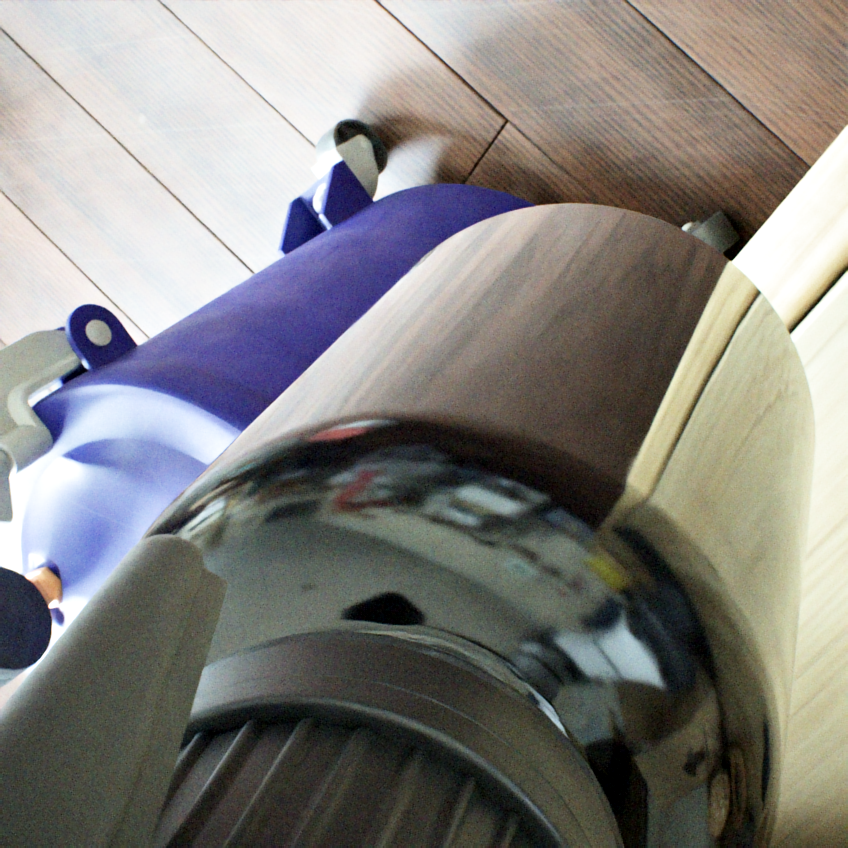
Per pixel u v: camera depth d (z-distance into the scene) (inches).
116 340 47.96
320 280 48.47
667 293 4.90
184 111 60.64
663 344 4.49
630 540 3.51
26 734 2.23
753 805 3.57
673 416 4.10
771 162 50.85
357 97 56.97
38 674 2.36
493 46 53.87
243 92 59.12
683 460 3.92
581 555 3.45
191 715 3.07
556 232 5.23
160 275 63.97
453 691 3.14
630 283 4.84
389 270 48.89
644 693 3.43
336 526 3.48
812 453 5.40
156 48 60.21
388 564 3.44
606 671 3.41
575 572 3.44
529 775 3.04
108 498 45.22
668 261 5.19
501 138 54.97
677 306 4.84
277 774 2.84
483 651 3.41
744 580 3.76
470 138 55.50
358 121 56.84
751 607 3.71
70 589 47.14
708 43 50.43
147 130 61.76
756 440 4.48
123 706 2.36
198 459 43.73
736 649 3.56
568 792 3.13
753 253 10.63
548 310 4.44
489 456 3.54
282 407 4.04
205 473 3.77
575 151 53.86
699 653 3.49
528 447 3.58
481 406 3.72
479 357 4.03
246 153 60.02
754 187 51.41
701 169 52.03
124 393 44.15
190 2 58.77
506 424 3.64
